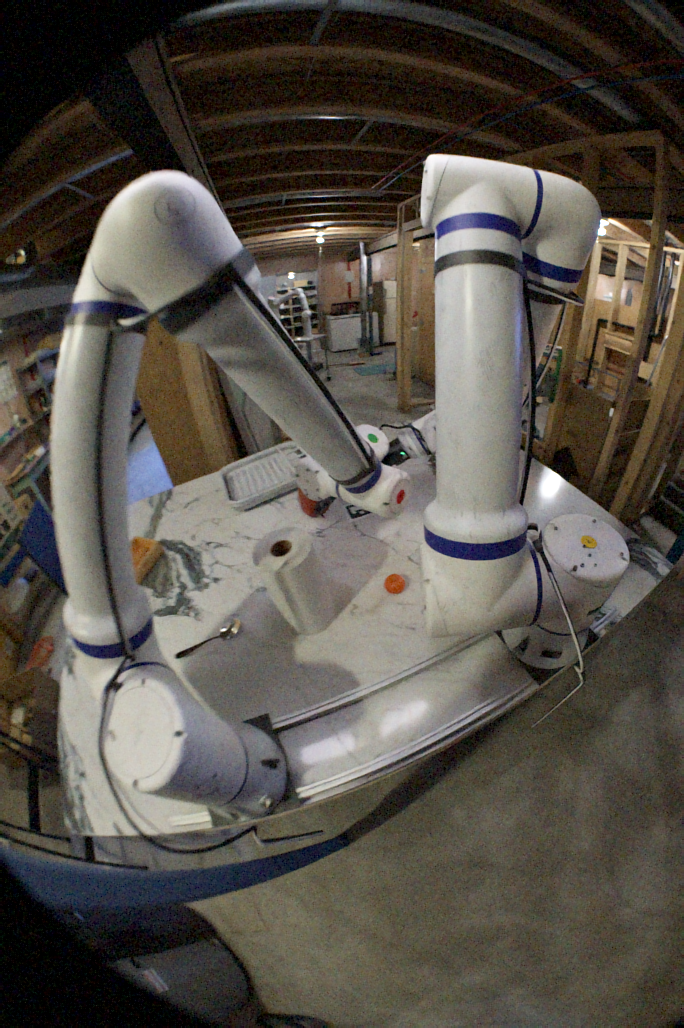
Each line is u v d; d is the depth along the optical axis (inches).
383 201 84.40
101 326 6.54
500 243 11.41
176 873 4.65
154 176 3.14
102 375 7.16
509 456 15.73
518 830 32.28
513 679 24.17
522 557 18.16
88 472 8.30
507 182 9.90
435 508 17.83
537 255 14.29
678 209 35.16
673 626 60.86
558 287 15.72
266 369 11.66
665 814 29.72
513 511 17.14
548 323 18.88
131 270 4.94
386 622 28.08
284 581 21.19
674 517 85.50
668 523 88.07
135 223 3.72
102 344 6.95
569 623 17.18
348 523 38.13
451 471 16.11
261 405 13.52
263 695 21.28
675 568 75.10
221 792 10.10
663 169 21.70
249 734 15.91
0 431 34.85
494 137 33.63
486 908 21.63
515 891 23.77
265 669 23.12
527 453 19.74
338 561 33.40
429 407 150.44
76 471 7.76
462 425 14.92
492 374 13.82
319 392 13.23
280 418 14.44
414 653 25.85
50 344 53.15
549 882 24.38
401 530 37.62
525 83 16.01
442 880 25.81
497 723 47.10
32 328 38.19
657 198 26.20
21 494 49.63
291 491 42.70
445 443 15.88
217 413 53.61
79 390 6.83
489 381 13.93
